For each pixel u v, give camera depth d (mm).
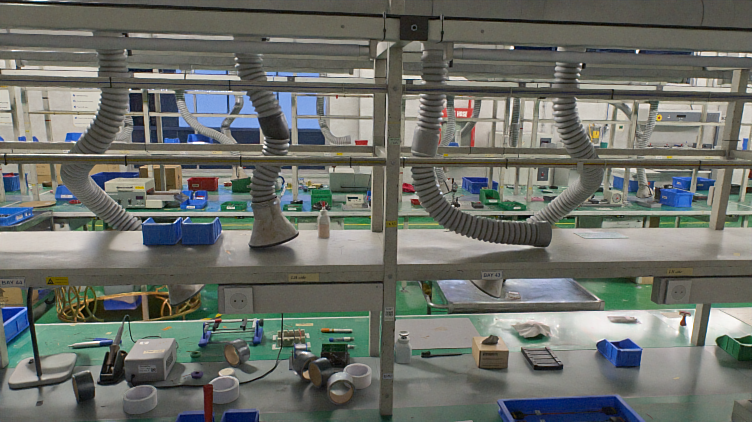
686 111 8244
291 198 5346
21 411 1682
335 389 1848
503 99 5190
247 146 1875
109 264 1540
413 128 8289
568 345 2219
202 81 1435
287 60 1931
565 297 2769
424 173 1729
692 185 6000
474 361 2068
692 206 5362
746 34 1271
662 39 1252
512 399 1716
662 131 8684
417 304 4741
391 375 1672
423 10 1553
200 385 1845
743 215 5260
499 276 1641
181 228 1744
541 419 1682
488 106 8340
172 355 1960
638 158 5323
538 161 1584
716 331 2388
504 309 2611
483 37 1207
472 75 2112
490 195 5394
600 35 1235
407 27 1179
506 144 5279
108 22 1118
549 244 1859
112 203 1946
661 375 1990
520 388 1879
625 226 5142
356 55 1206
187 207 4715
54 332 2240
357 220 7983
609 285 5345
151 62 1883
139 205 4646
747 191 6308
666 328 2409
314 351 2120
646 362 2088
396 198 1551
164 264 1550
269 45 1176
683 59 1282
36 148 1802
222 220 7801
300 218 4786
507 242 1779
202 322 2370
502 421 1681
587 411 1716
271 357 2064
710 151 2066
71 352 2070
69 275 1501
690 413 1746
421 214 4838
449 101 5030
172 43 1153
